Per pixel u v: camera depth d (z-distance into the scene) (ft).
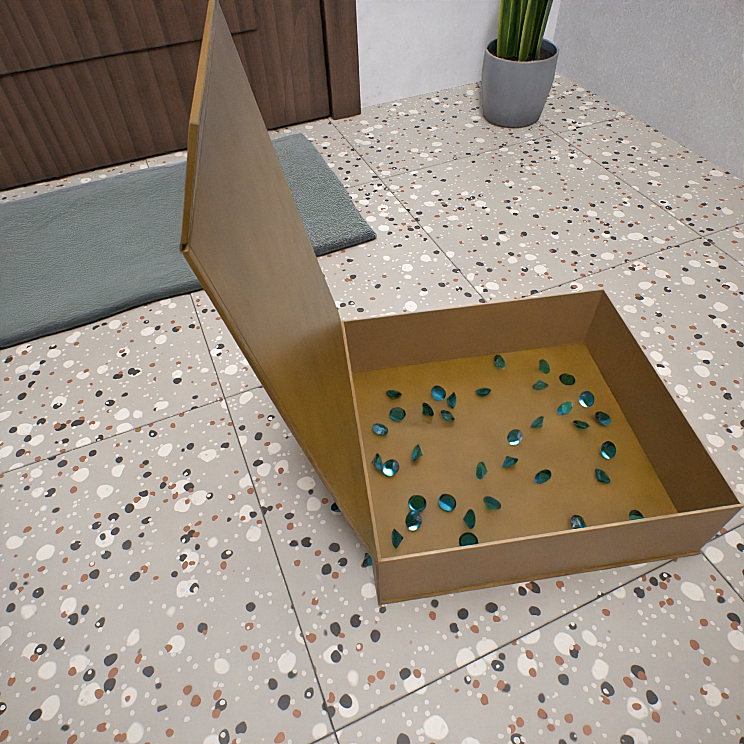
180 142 3.730
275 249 1.251
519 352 2.449
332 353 1.712
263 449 2.183
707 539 1.780
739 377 2.342
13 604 1.819
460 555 1.584
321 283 1.888
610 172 3.445
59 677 1.671
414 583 1.701
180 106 3.576
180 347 2.567
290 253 1.439
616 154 3.578
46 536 1.972
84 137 3.477
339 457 1.369
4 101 3.183
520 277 2.812
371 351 2.323
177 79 3.461
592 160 3.539
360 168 3.569
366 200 3.322
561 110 4.011
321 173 3.462
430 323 2.247
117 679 1.662
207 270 0.740
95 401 2.372
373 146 3.753
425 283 2.806
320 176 3.439
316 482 2.079
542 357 2.425
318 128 3.951
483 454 2.112
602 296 2.257
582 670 1.637
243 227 1.006
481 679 1.631
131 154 3.658
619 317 2.148
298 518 1.985
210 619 1.767
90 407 2.351
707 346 2.463
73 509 2.038
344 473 1.378
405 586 1.709
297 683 1.640
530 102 3.689
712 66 3.276
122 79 3.342
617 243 2.969
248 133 1.289
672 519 1.608
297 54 3.641
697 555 1.851
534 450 2.116
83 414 2.327
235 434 2.235
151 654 1.705
